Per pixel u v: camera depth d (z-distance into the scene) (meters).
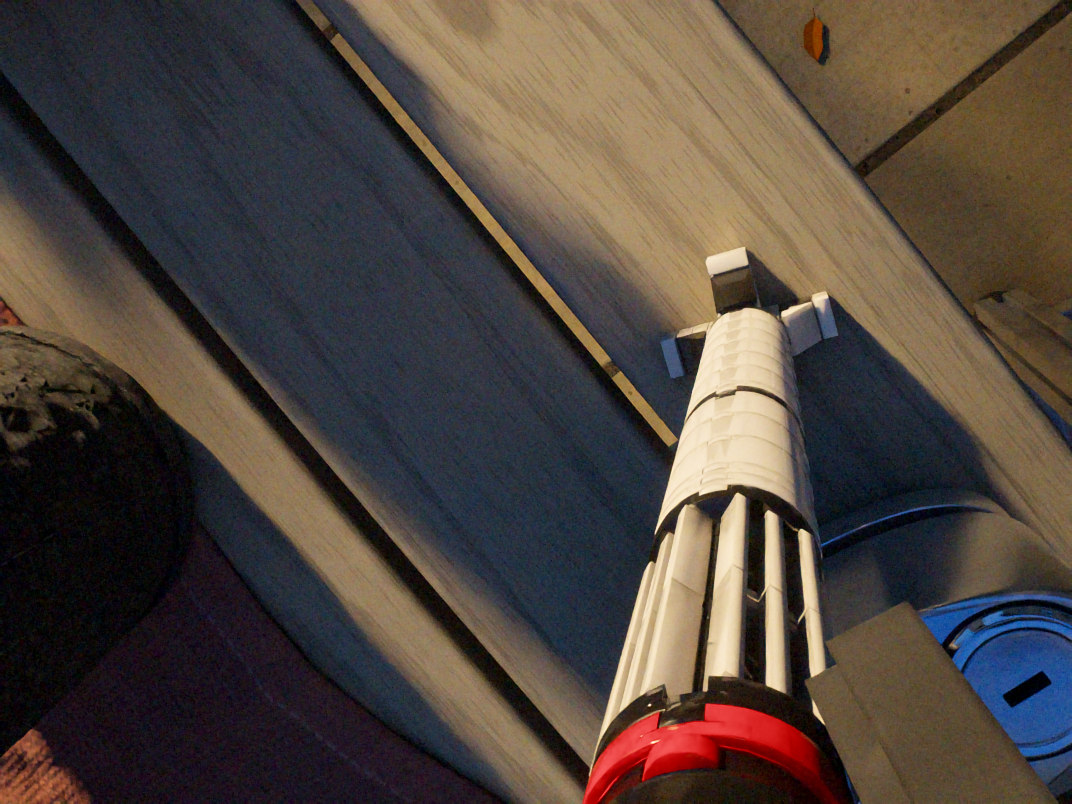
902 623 0.053
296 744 0.251
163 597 0.250
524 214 0.212
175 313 0.236
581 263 0.212
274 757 0.253
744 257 0.198
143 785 0.263
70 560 0.188
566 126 0.207
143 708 0.259
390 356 0.225
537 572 0.230
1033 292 0.872
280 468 0.237
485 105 0.209
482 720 0.241
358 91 0.216
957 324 0.200
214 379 0.236
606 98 0.204
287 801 0.255
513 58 0.206
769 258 0.205
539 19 0.203
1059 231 0.856
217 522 0.244
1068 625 0.147
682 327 0.211
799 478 0.103
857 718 0.051
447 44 0.208
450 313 0.220
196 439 0.240
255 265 0.227
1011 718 0.151
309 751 0.250
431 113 0.212
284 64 0.215
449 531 0.232
